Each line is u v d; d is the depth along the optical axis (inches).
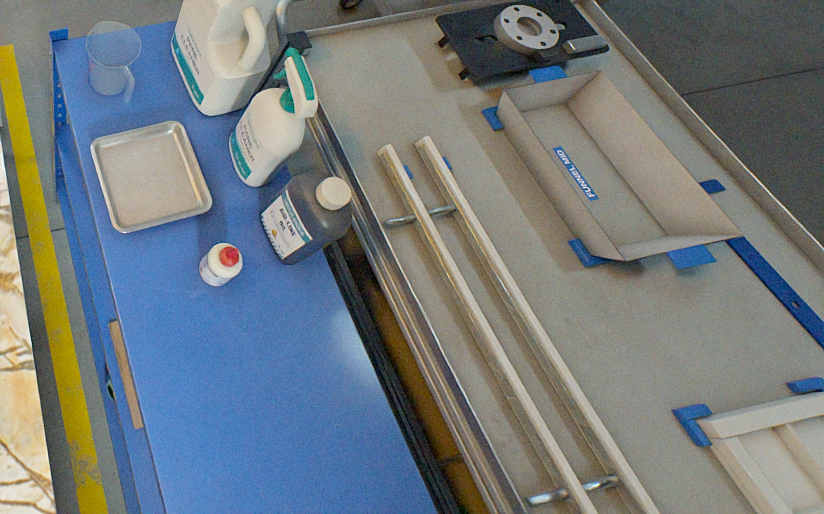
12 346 34.15
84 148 39.77
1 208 38.37
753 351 34.58
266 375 32.95
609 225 38.07
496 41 42.26
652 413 32.73
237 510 29.77
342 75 43.35
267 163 35.09
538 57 41.04
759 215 38.78
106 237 36.72
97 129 40.53
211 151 39.92
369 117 41.61
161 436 31.30
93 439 61.12
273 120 32.90
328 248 48.75
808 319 35.43
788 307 35.75
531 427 31.31
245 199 38.24
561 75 40.31
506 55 41.64
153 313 34.49
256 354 33.50
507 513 30.59
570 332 34.66
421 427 42.82
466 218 37.02
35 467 31.16
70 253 66.60
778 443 32.06
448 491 39.90
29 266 70.01
